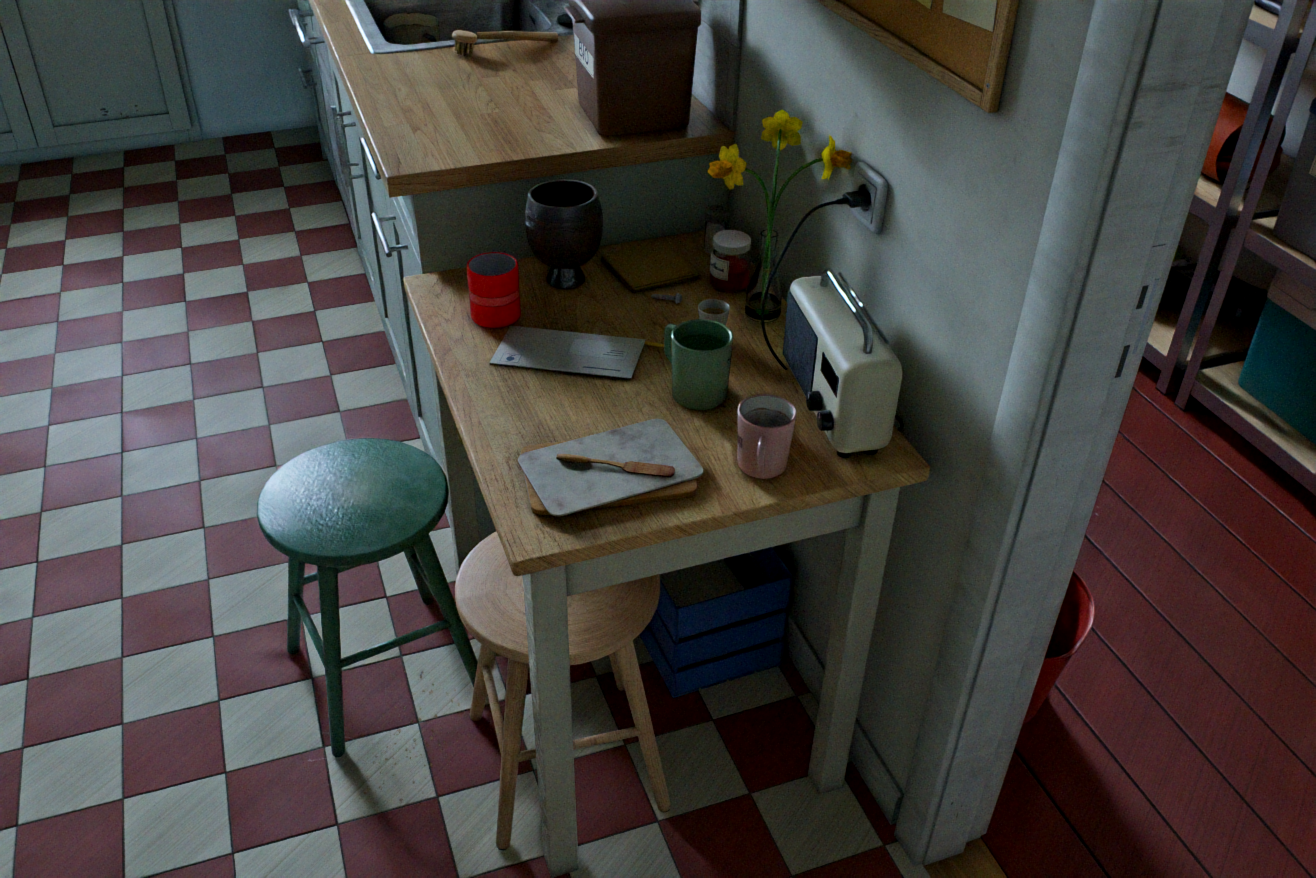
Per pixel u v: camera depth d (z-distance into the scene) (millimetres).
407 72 2269
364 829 1959
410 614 2360
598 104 1998
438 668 2247
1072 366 1318
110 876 1876
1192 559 2535
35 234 3634
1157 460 2816
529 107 2134
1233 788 2057
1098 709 2196
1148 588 2460
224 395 2956
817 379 1604
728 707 2185
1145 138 1155
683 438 1622
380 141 1999
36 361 3065
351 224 3465
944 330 1539
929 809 1829
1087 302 1265
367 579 2438
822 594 2106
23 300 3313
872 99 1595
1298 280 2558
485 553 1852
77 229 3665
